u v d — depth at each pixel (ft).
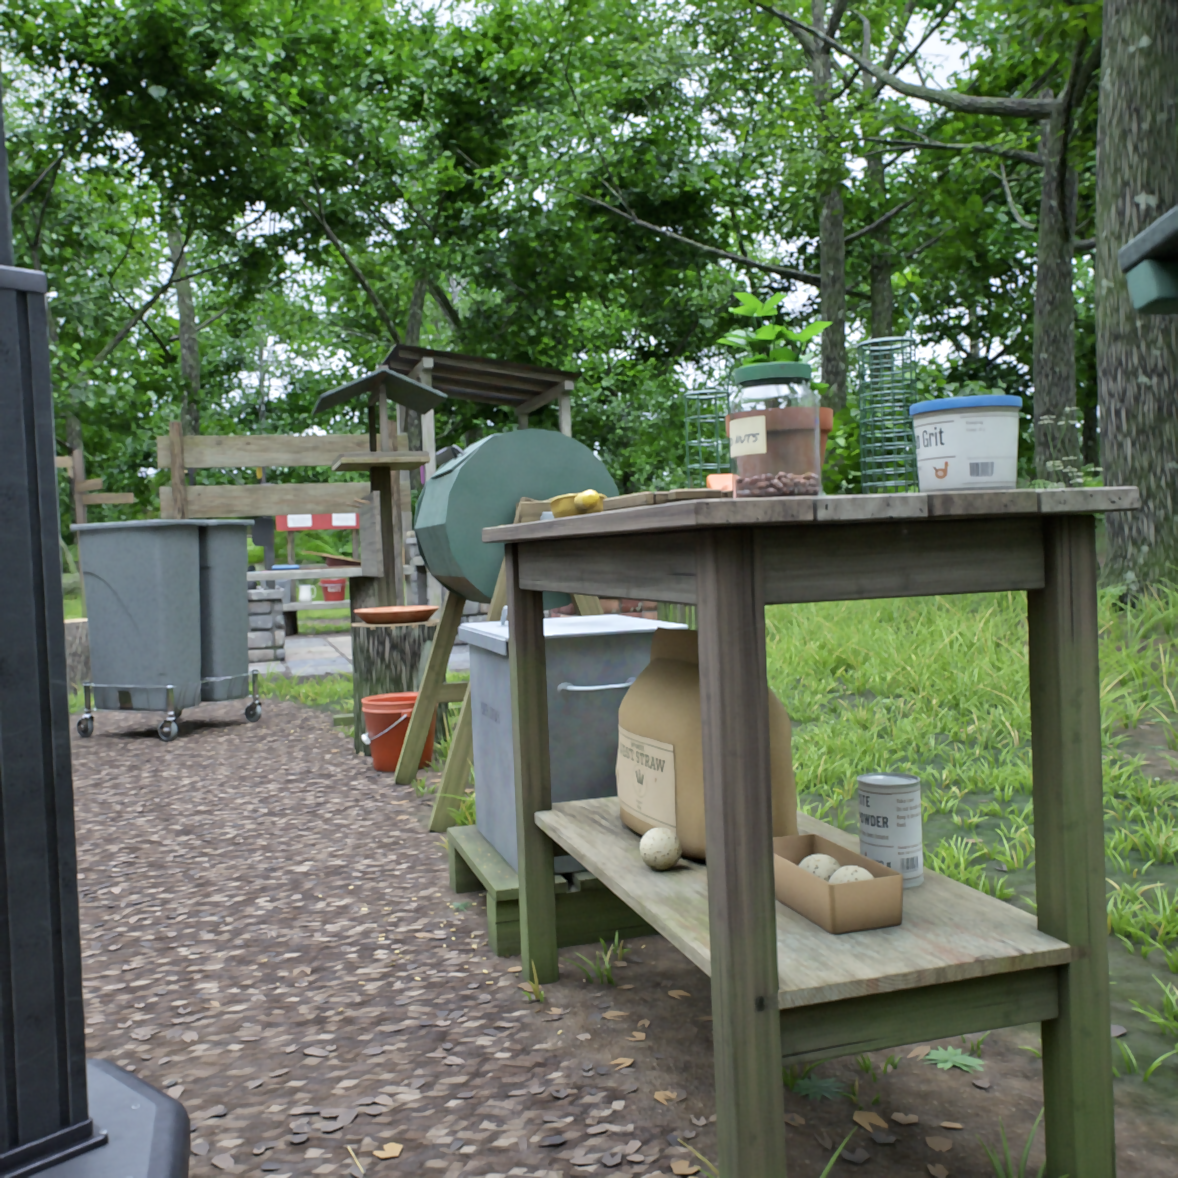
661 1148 4.391
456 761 9.499
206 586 15.819
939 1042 5.216
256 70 59.722
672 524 3.495
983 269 84.656
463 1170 4.297
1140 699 15.196
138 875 8.575
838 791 10.056
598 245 75.412
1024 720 13.303
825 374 57.595
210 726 16.175
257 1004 5.967
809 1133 4.463
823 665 19.735
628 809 5.445
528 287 76.572
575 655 6.716
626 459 77.681
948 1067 4.958
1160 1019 5.210
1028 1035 5.262
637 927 6.753
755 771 3.496
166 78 62.273
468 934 6.919
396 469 16.499
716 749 3.501
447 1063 5.169
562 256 75.058
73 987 2.868
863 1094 4.757
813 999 3.566
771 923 3.521
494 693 7.103
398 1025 5.633
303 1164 4.395
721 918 3.528
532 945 6.061
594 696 6.754
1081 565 3.821
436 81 72.476
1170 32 25.311
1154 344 25.488
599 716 6.765
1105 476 26.520
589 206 81.998
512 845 6.818
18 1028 2.773
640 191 81.286
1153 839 8.019
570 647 6.707
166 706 15.056
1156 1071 4.880
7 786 2.757
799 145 50.864
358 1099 4.894
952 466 3.935
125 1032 5.699
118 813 10.748
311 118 79.107
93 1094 3.165
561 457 9.945
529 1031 5.493
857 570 3.635
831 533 3.606
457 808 9.508
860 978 3.617
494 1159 4.365
